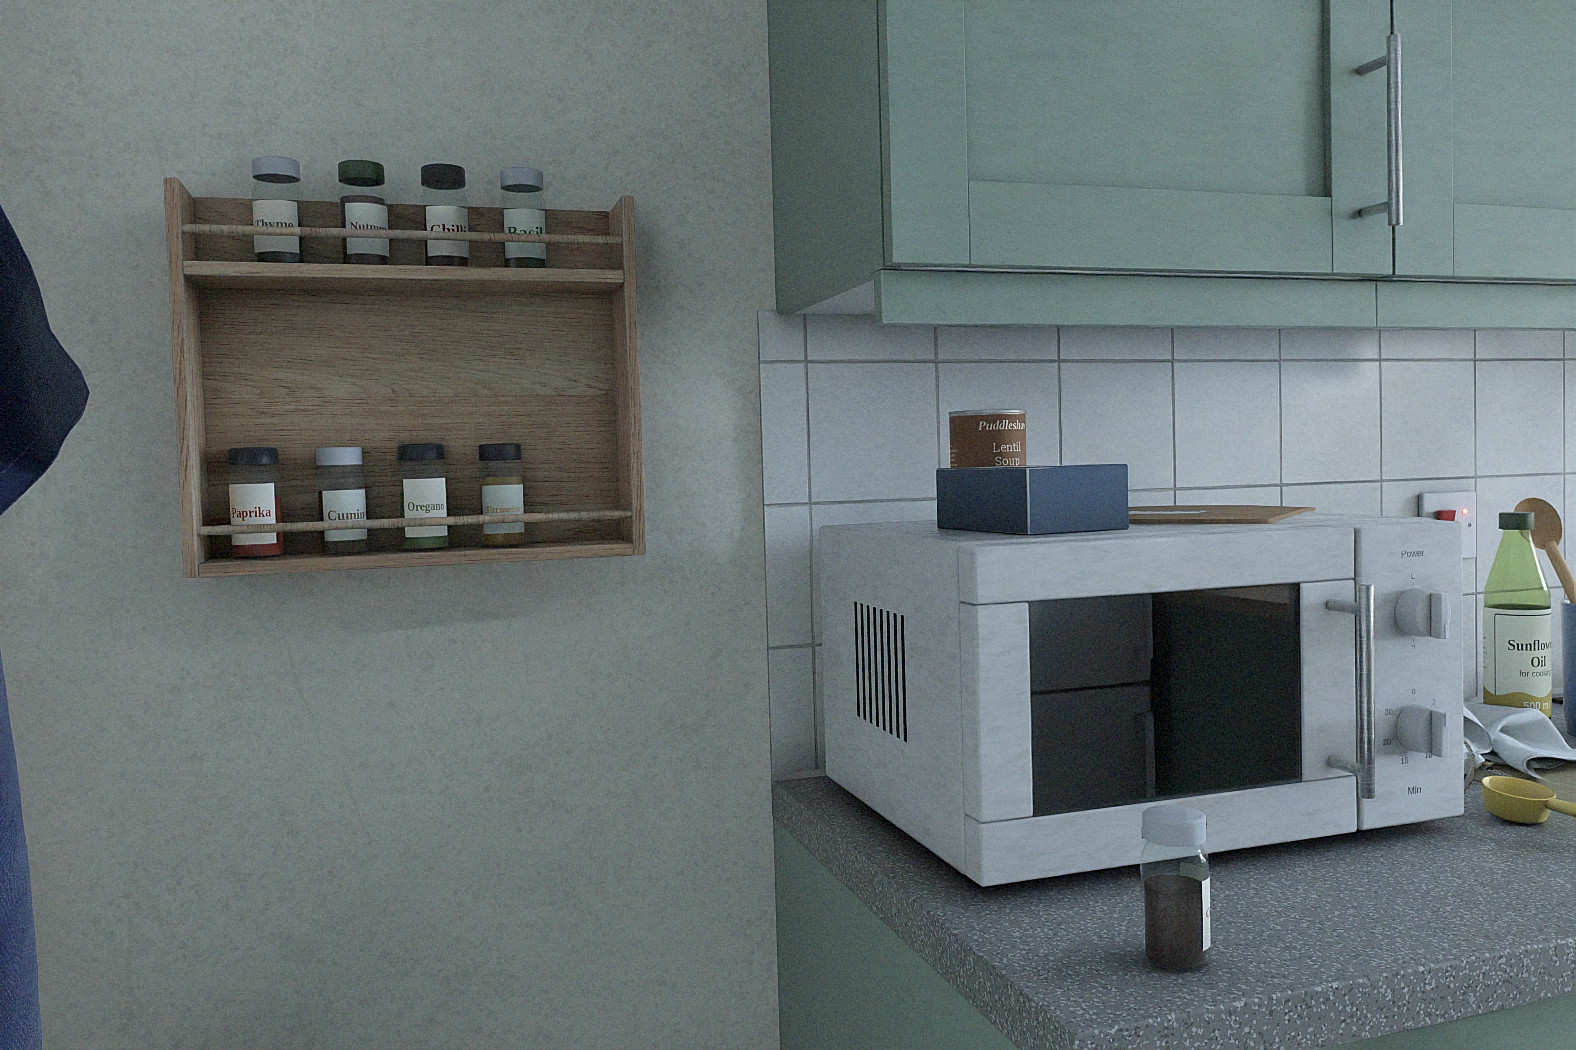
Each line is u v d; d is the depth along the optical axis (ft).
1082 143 3.350
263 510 3.518
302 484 3.704
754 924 4.207
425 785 3.858
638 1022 4.093
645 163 4.009
